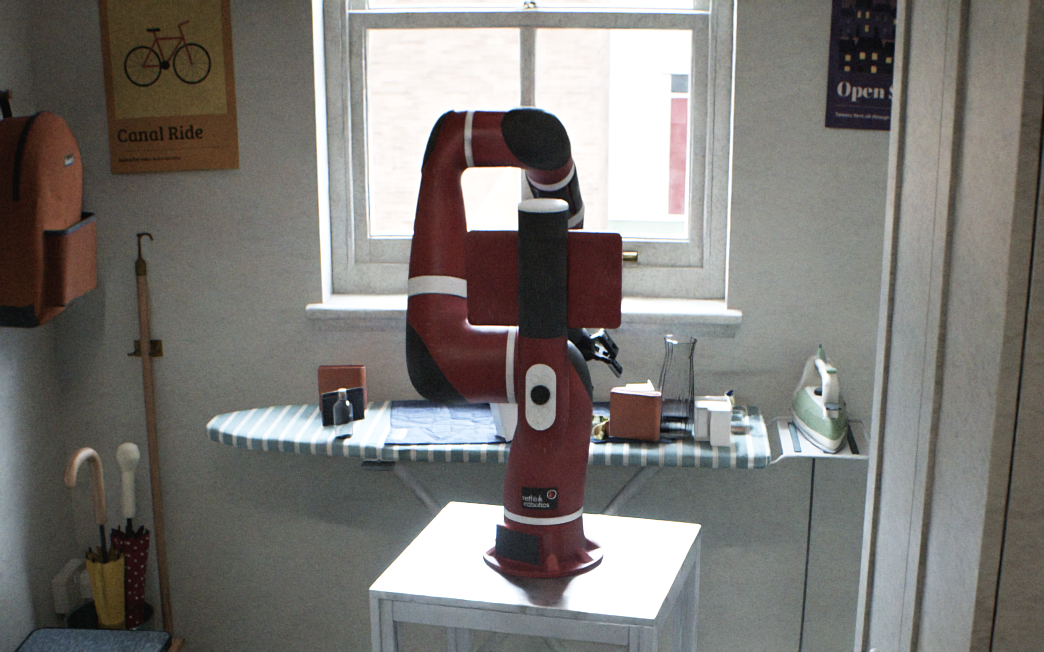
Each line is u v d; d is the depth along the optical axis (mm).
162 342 3620
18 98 3303
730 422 3267
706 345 3568
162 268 3546
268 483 3755
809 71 3301
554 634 2610
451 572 2721
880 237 3444
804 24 3259
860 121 3333
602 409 3516
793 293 3507
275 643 3931
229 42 3324
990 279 1481
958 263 1690
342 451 3304
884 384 2231
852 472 3675
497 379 2683
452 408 3518
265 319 3588
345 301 3588
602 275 2598
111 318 3601
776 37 3274
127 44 3331
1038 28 1311
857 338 3542
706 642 3873
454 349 2679
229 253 3526
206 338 3612
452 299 2701
